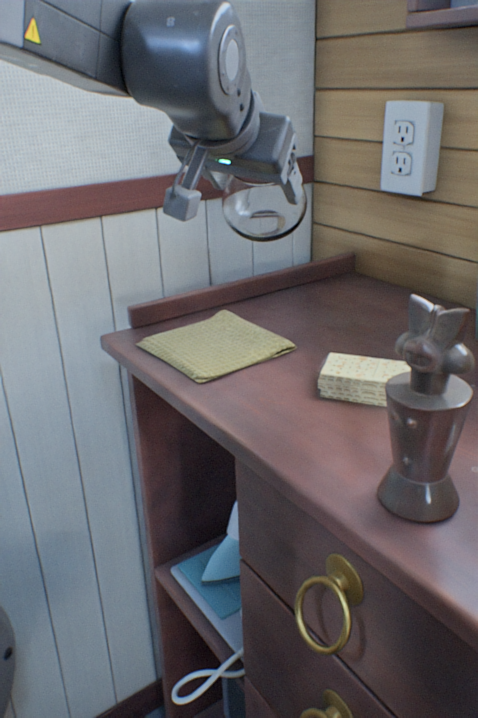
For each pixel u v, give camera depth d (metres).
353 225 1.000
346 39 0.916
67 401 0.926
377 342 0.754
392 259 0.950
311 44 0.966
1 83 0.743
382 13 0.853
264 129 0.563
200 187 0.930
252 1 0.889
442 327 0.416
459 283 0.860
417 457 0.441
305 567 0.546
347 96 0.941
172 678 1.079
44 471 0.942
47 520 0.973
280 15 0.921
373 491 0.491
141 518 1.080
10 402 0.876
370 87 0.901
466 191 0.814
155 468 0.909
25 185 0.794
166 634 1.035
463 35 0.765
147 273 0.933
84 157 0.825
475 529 0.448
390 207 0.927
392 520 0.460
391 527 0.453
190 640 1.074
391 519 0.461
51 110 0.783
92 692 1.147
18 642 1.018
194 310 0.863
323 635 0.550
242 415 0.606
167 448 0.910
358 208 0.981
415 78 0.835
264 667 0.672
